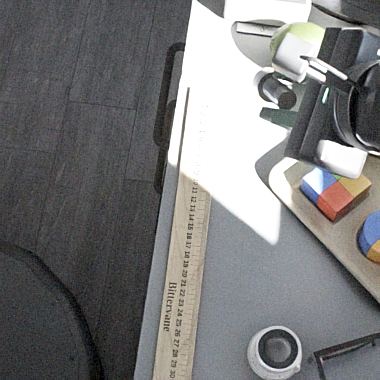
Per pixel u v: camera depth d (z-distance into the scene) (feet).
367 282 2.496
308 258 2.586
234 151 2.732
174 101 3.644
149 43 5.994
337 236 2.572
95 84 5.835
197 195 2.644
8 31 5.997
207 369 2.431
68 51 5.942
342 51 1.957
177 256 2.557
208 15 2.955
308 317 2.507
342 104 1.843
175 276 2.530
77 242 5.342
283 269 2.569
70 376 4.181
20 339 4.250
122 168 5.572
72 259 5.293
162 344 2.441
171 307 2.489
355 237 2.563
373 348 2.474
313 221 2.597
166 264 2.562
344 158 1.965
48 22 6.041
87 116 5.727
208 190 2.651
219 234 2.609
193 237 2.585
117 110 5.754
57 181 5.515
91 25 6.042
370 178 2.665
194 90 2.804
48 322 4.293
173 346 2.440
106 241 5.352
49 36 5.990
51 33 6.002
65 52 5.938
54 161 5.575
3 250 4.450
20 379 4.165
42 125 5.685
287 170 2.664
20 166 5.551
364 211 2.611
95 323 5.126
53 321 4.297
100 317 5.143
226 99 2.813
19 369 4.186
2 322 4.284
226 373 2.428
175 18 6.094
